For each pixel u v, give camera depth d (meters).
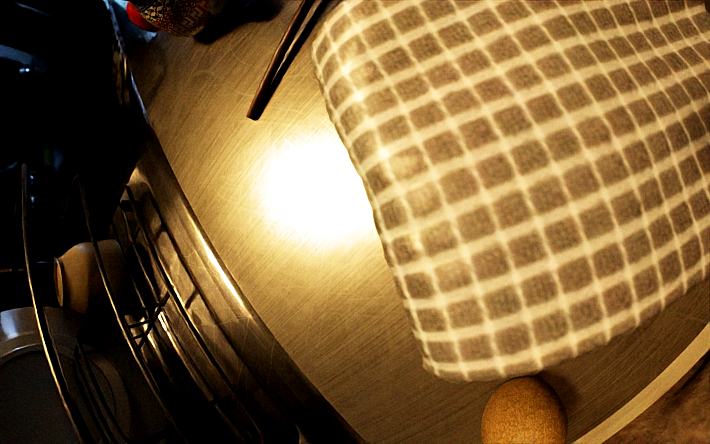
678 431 0.059
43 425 0.092
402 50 0.074
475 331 0.066
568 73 0.057
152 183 0.226
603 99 0.053
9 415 0.077
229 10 0.203
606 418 0.094
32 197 0.376
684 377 0.076
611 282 0.052
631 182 0.051
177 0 0.149
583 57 0.055
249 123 0.182
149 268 0.235
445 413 0.129
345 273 0.153
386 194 0.079
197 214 0.200
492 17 0.063
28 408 0.090
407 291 0.080
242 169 0.182
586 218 0.055
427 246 0.073
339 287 0.154
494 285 0.065
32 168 0.494
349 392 0.150
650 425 0.075
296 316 0.164
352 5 0.075
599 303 0.052
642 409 0.082
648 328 0.090
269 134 0.175
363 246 0.149
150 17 0.157
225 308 0.183
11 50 0.712
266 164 0.175
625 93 0.052
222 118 0.193
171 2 0.148
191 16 0.169
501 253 0.064
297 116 0.167
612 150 0.052
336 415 0.151
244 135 0.183
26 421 0.084
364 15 0.073
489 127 0.065
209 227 0.194
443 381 0.131
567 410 0.104
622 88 0.052
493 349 0.063
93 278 0.178
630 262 0.050
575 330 0.054
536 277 0.060
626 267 0.051
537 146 0.060
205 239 0.192
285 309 0.167
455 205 0.068
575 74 0.056
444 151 0.069
